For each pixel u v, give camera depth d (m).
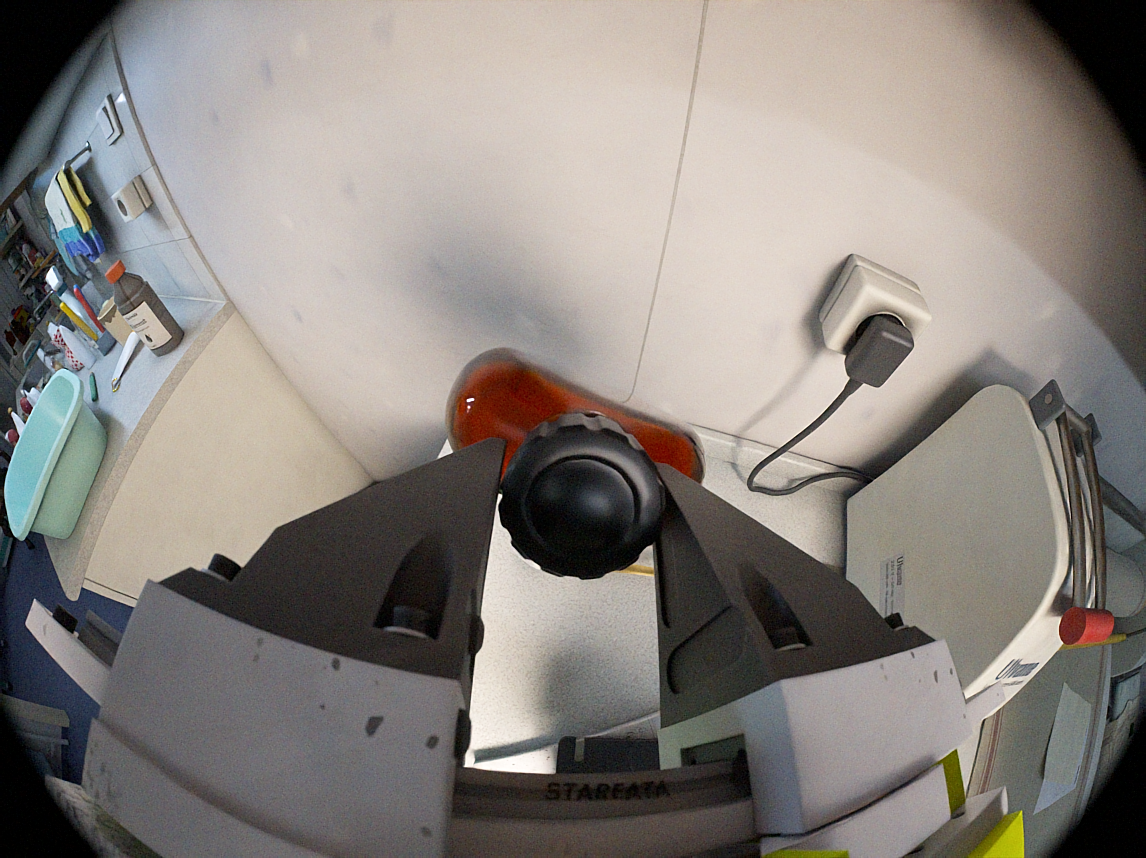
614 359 0.408
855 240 0.214
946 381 0.268
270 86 0.188
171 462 0.453
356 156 0.260
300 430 0.794
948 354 0.246
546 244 0.309
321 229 0.343
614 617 0.381
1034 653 0.124
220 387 0.540
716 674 0.051
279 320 0.524
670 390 0.422
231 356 0.549
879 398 0.323
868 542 0.359
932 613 0.224
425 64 0.184
